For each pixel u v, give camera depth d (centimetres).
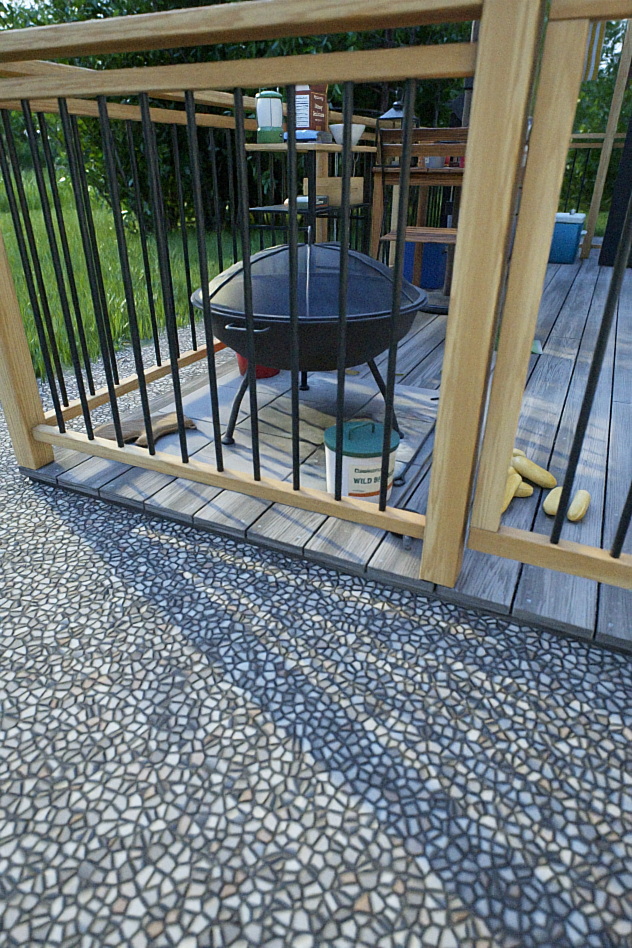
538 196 81.4
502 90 76.5
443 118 673.7
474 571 119.4
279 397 201.9
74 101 147.2
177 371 125.6
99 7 626.2
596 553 101.4
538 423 187.2
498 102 77.3
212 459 159.7
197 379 224.6
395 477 149.0
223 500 144.3
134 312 123.8
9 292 140.1
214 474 131.5
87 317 316.7
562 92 75.3
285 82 89.4
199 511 139.7
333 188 228.6
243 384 164.2
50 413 162.6
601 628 104.9
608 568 100.4
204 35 90.7
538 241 83.8
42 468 159.2
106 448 143.7
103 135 108.2
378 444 132.4
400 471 153.7
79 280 395.7
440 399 98.7
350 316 138.1
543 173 80.0
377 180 284.4
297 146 197.7
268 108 199.5
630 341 273.3
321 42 493.9
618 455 166.8
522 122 77.7
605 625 105.5
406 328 155.8
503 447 99.3
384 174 258.8
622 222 452.3
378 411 190.7
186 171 613.5
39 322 137.3
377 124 276.0
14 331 143.5
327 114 265.1
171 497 145.6
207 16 87.7
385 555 124.2
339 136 232.9
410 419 184.9
